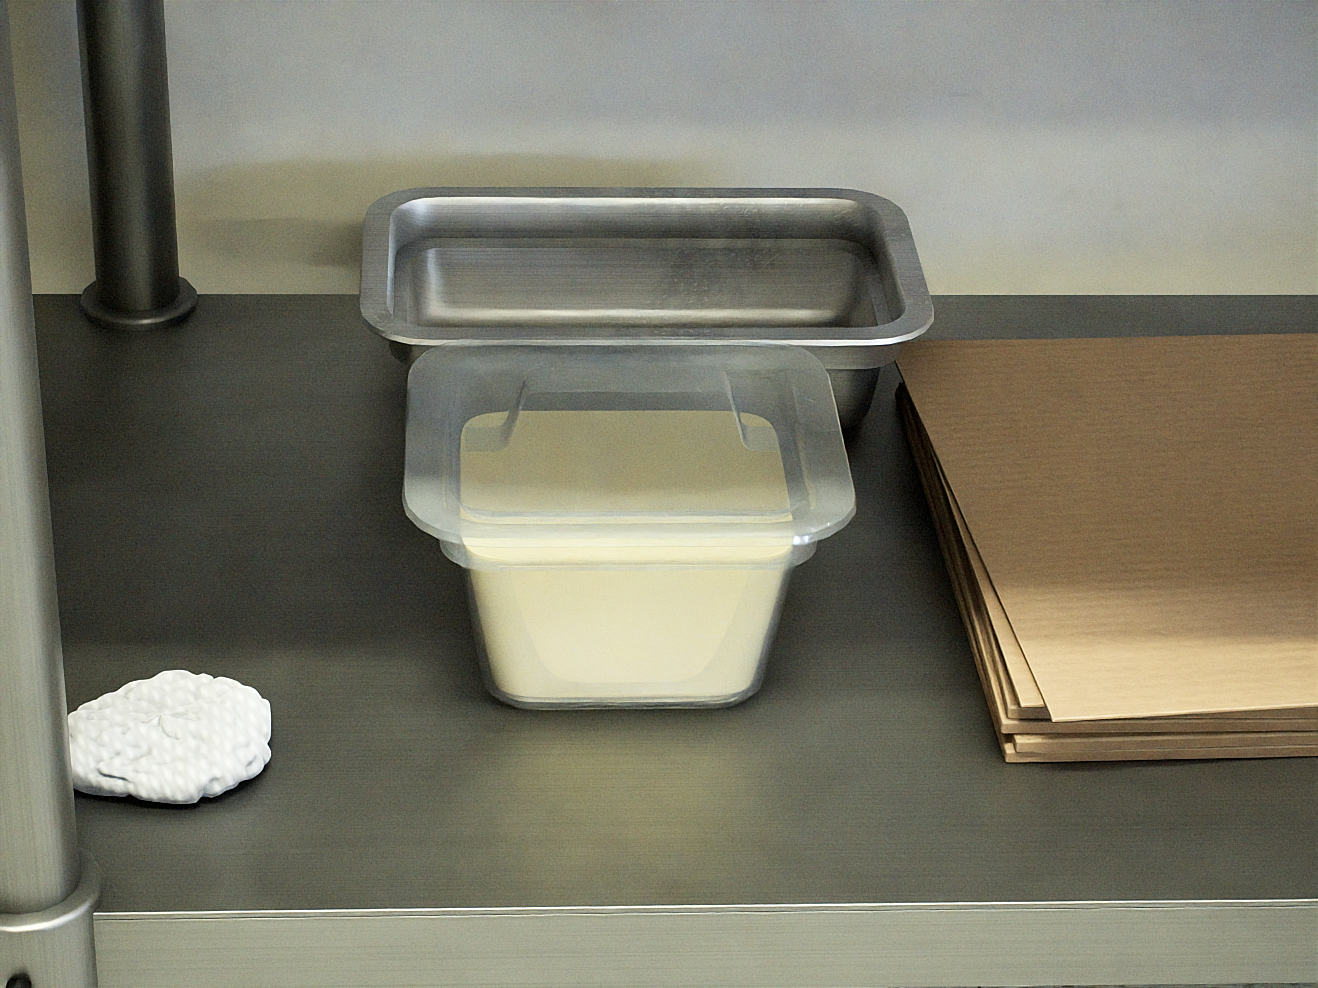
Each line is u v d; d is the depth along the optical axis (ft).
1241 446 4.502
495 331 4.527
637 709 4.075
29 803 3.561
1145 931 3.778
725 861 3.798
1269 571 4.206
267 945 3.716
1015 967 3.796
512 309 4.976
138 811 3.853
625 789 3.921
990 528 4.283
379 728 4.021
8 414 3.310
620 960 3.757
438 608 4.272
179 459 4.602
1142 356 4.734
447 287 4.956
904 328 4.572
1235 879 3.797
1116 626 4.077
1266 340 4.791
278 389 4.796
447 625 4.235
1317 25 5.209
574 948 3.744
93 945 3.697
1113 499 4.360
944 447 4.474
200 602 4.268
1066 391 4.631
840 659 4.191
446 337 4.507
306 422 4.709
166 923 3.690
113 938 3.697
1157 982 3.821
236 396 4.773
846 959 3.775
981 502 4.343
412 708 4.062
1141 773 3.983
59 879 3.641
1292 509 4.351
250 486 4.541
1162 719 3.986
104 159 4.832
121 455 4.608
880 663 4.185
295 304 5.044
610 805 3.891
